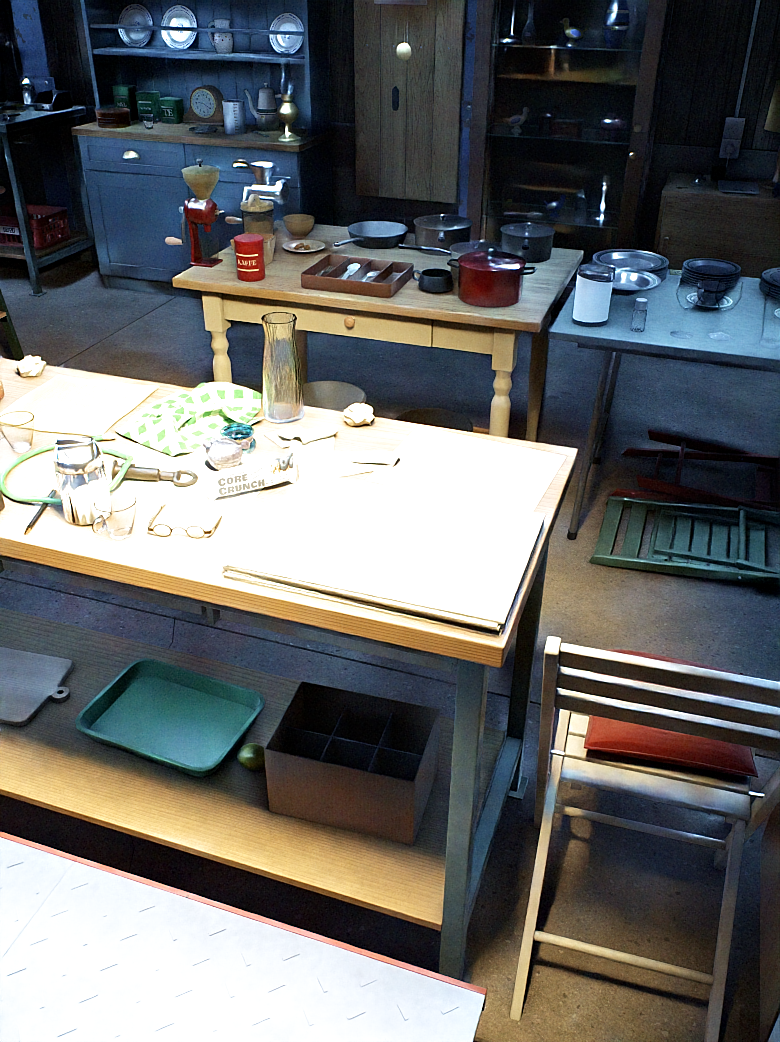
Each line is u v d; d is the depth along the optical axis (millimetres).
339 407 3563
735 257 4128
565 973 1781
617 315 2790
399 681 2486
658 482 3219
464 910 1605
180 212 4850
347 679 2491
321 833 1811
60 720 2069
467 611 1267
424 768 1777
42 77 5226
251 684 2176
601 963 1799
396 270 3005
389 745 1922
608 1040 1672
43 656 2230
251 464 1557
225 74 4864
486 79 4122
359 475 1640
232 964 1592
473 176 4353
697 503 3303
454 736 1398
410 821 1753
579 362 4423
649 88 3931
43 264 5182
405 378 4239
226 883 1945
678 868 1987
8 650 2247
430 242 3190
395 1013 1522
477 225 4463
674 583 2884
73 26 5025
